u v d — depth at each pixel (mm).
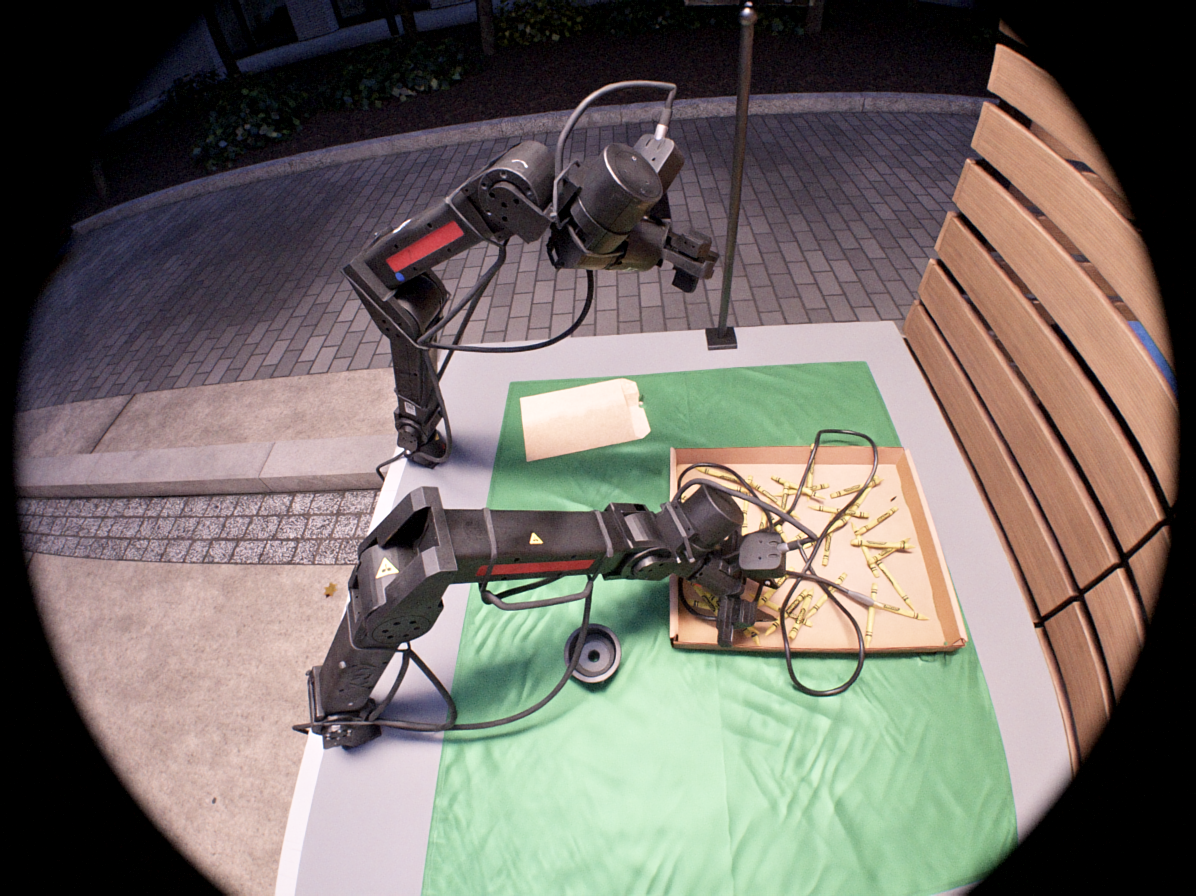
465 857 545
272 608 1659
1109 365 604
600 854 537
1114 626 588
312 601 1663
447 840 558
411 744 632
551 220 435
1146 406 537
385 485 909
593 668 642
